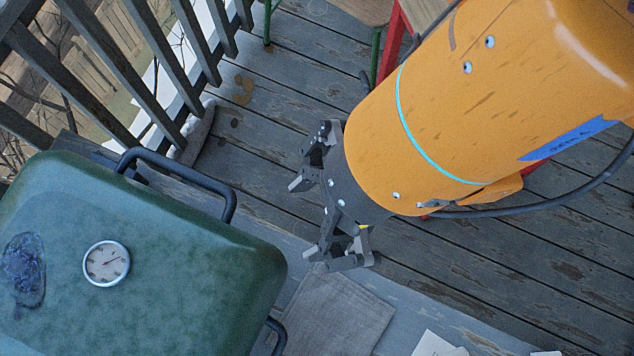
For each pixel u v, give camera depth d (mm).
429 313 929
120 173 799
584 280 1774
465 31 272
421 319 926
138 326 667
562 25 225
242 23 1894
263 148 1892
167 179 991
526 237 1811
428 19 1218
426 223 1823
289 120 1920
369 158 356
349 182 403
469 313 1746
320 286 936
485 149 290
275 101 1939
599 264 1800
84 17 1056
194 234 703
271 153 1887
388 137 334
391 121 329
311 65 1977
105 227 699
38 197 709
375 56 1625
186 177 790
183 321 668
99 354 658
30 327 666
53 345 660
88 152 1004
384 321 917
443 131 297
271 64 1978
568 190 1855
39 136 1081
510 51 247
